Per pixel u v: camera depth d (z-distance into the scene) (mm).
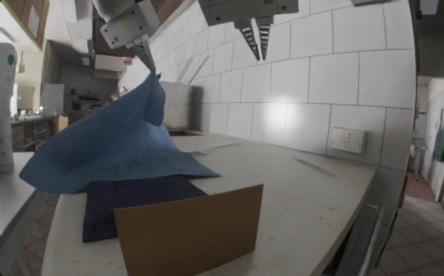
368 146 532
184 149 614
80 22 2721
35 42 1466
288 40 752
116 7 235
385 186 485
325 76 639
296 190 316
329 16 595
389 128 477
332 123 630
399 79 441
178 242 108
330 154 639
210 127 1230
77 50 4275
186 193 239
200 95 1323
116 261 116
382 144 497
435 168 2454
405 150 439
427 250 989
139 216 91
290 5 196
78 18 2549
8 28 2089
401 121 447
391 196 467
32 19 1231
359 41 525
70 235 126
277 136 824
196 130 1364
